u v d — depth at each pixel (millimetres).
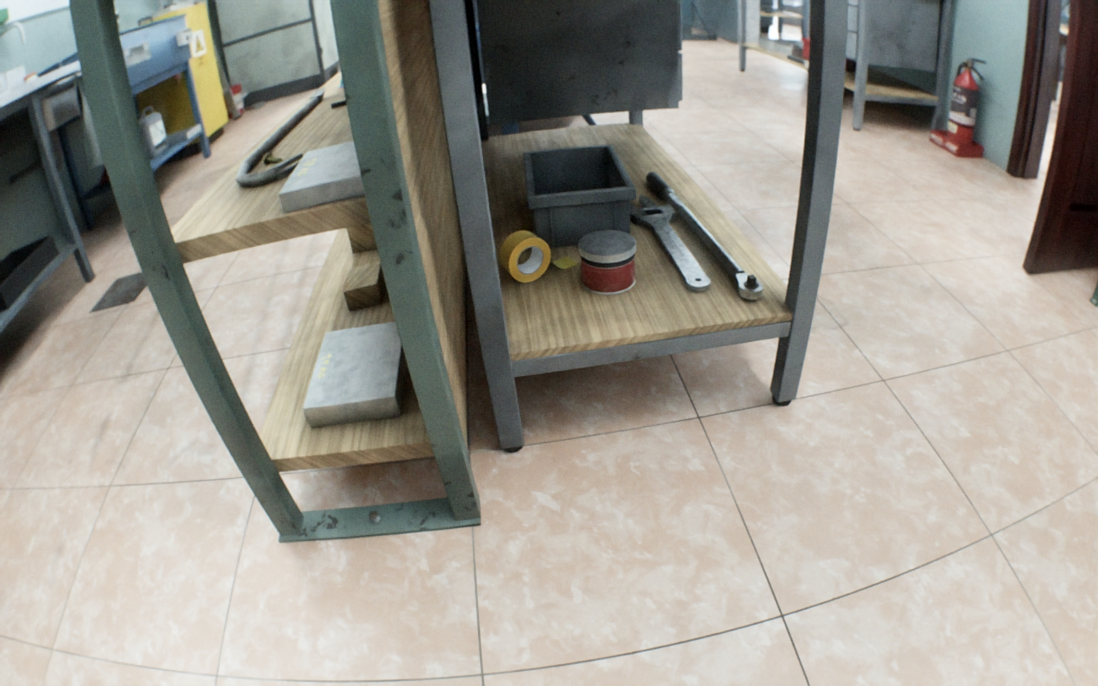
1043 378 985
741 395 1046
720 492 874
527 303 965
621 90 1301
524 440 996
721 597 726
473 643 696
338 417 838
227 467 965
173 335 601
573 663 667
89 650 614
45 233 1992
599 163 1283
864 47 2146
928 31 2142
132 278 1704
